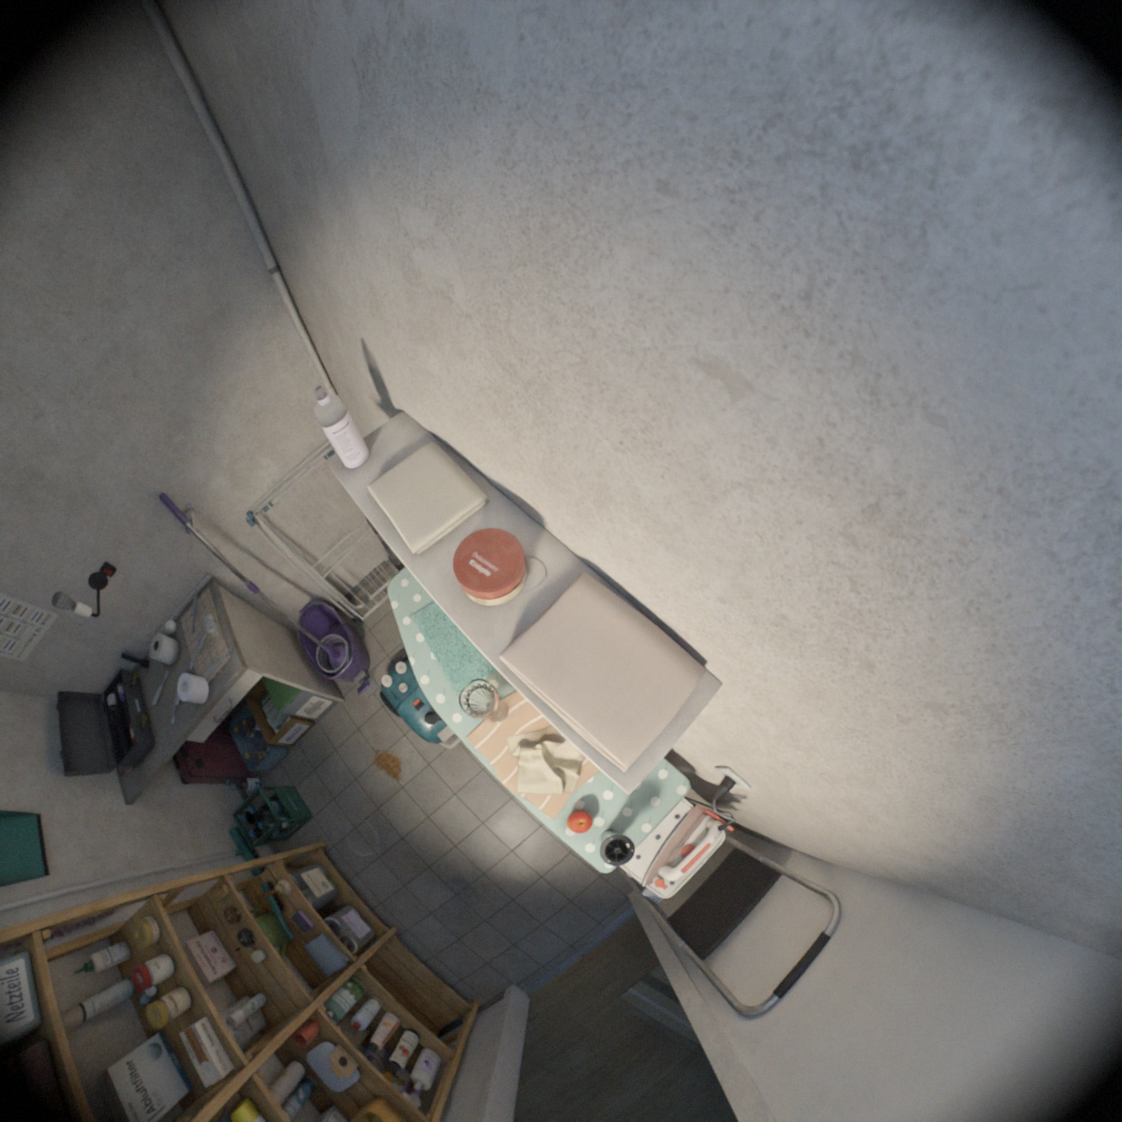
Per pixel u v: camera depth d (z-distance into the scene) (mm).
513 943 1294
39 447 398
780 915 635
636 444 313
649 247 165
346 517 1719
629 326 225
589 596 520
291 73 143
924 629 184
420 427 707
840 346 132
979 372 82
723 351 190
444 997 1046
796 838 731
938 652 180
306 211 370
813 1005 327
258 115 220
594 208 163
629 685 467
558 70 89
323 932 924
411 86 126
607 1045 968
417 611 1146
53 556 538
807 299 128
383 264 363
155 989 324
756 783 673
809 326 138
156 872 639
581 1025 1040
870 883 486
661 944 874
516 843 1556
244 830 1208
